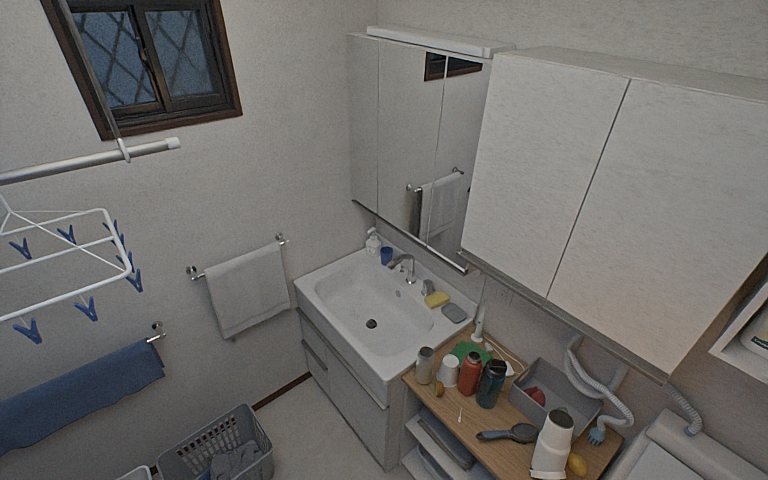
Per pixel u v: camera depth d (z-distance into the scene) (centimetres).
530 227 104.0
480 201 114.6
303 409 223.6
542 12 103.7
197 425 197.4
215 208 147.1
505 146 100.7
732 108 63.7
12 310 119.7
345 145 173.0
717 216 70.7
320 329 187.0
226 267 153.9
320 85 150.9
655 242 80.7
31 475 150.6
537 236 103.3
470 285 168.1
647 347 90.6
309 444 207.2
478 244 121.9
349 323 188.4
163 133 123.3
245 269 160.0
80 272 127.1
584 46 98.8
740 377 98.9
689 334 82.2
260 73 133.9
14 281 116.4
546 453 112.5
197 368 179.3
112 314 140.8
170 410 180.8
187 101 125.6
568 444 110.6
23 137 102.2
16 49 93.8
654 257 81.9
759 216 66.1
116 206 124.6
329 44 145.2
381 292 202.1
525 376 145.4
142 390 165.3
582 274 96.9
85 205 118.9
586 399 136.0
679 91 68.3
